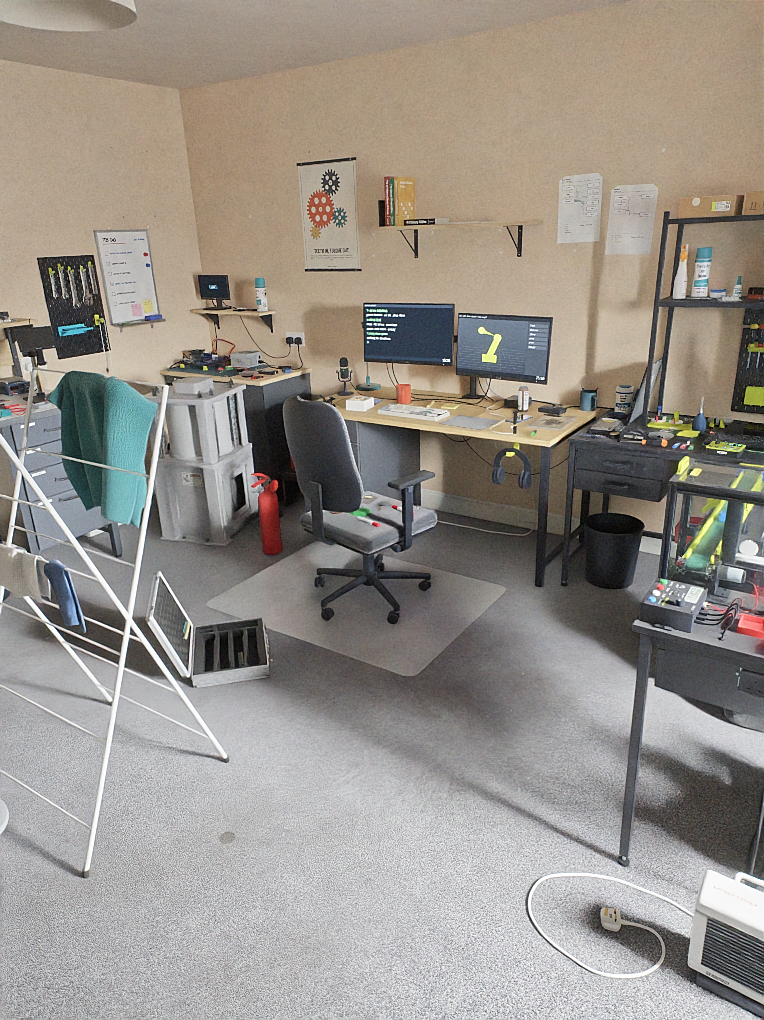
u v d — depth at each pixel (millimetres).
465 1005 1694
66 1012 1722
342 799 2297
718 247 3262
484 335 3737
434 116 3790
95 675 2998
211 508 4113
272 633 3249
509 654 3022
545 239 3671
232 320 5049
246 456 4308
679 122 3197
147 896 1999
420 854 2089
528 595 3489
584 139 3427
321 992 1734
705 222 2996
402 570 3791
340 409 3971
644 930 1853
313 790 2338
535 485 4145
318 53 3825
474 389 4096
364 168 4108
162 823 2237
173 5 2951
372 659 3024
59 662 3101
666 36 3128
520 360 3639
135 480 2180
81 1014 1716
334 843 2137
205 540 4228
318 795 2317
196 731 2441
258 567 3890
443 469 4463
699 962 1716
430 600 3478
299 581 3717
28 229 4034
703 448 3063
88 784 2409
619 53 3242
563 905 1923
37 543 3661
